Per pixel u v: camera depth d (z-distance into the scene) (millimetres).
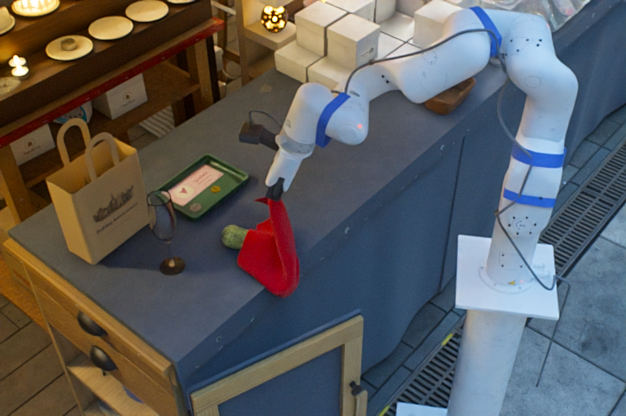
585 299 2870
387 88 1504
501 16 1394
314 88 1449
